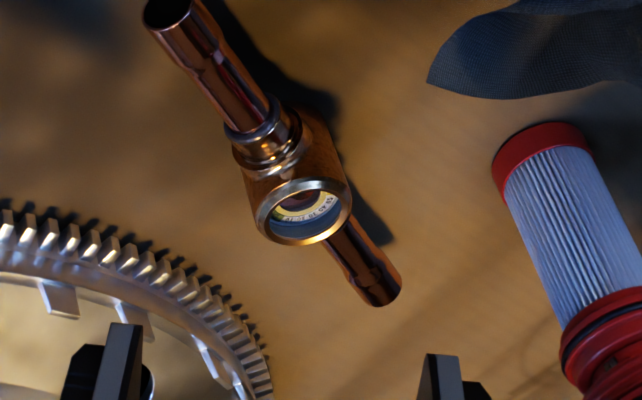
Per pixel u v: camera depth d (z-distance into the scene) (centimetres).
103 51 32.3
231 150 36.4
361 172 38.6
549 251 36.8
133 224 37.8
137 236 38.2
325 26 33.7
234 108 32.2
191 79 31.6
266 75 34.5
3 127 33.4
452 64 25.3
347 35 34.1
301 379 46.7
